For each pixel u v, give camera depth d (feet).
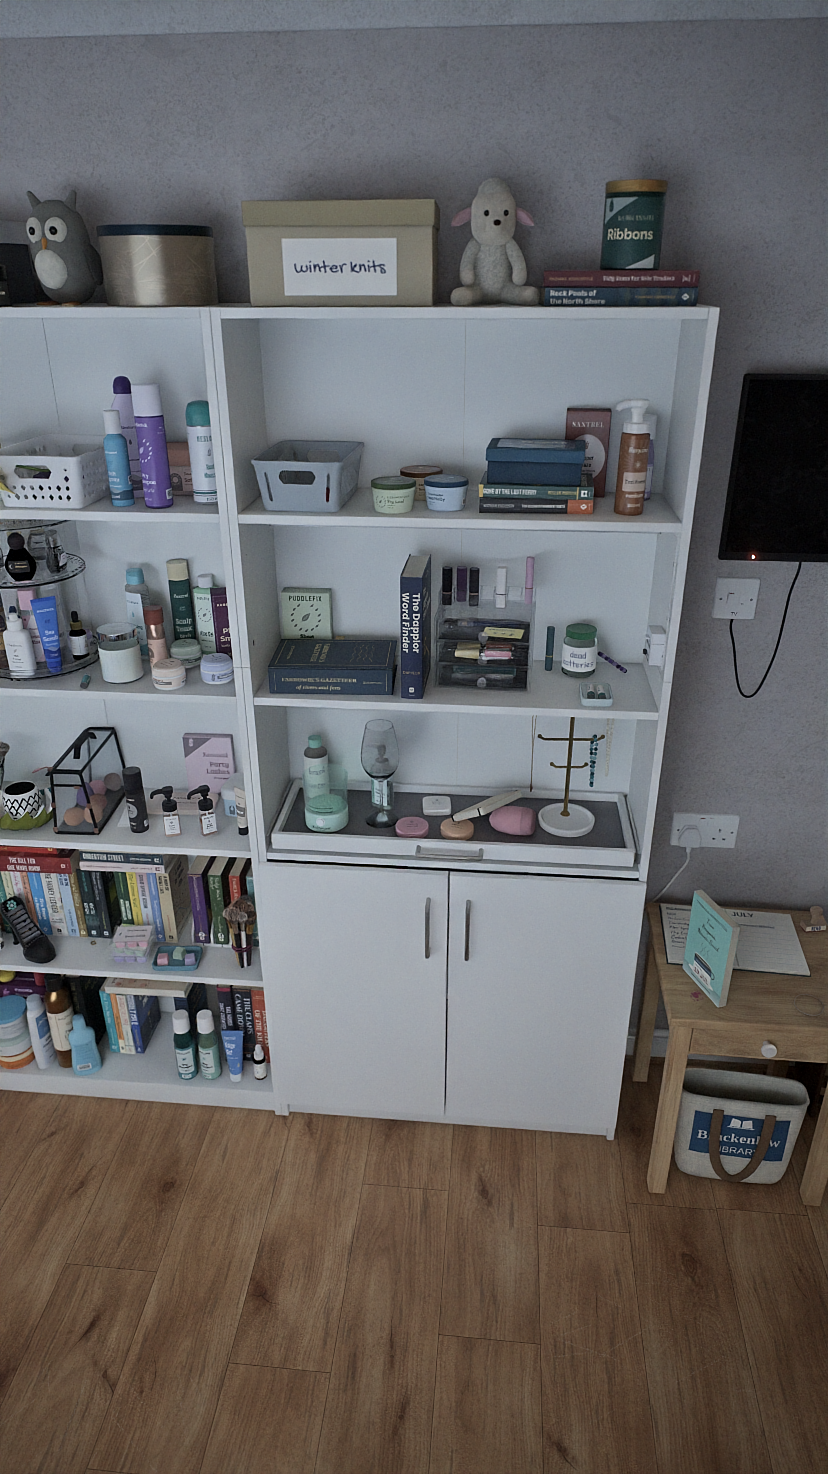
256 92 5.311
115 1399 5.664
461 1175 7.063
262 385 5.885
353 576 6.392
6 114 5.477
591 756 6.537
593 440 5.690
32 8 5.189
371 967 6.738
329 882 6.446
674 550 5.442
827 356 5.622
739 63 5.044
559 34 5.063
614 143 5.255
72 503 5.564
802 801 6.929
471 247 5.048
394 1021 6.940
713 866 7.244
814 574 6.195
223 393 5.153
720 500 6.045
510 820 6.397
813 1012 6.187
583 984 6.622
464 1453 5.400
